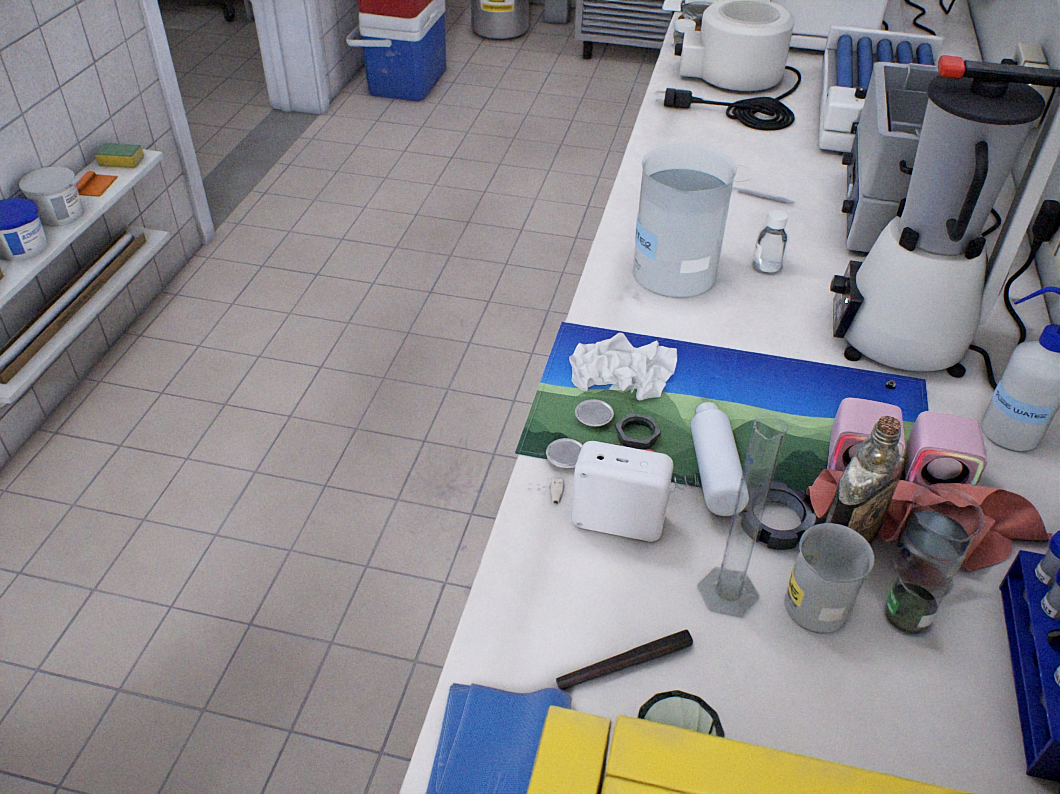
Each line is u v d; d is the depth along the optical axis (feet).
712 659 3.225
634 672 3.184
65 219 7.495
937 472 3.719
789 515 3.701
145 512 7.497
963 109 3.608
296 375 8.721
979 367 4.375
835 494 3.316
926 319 4.131
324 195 11.051
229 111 12.574
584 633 3.293
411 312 9.443
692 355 4.399
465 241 10.388
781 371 4.325
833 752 2.986
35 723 6.176
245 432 8.169
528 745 2.923
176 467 7.857
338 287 9.730
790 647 3.264
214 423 8.245
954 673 3.200
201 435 8.133
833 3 6.668
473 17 14.430
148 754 6.033
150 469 7.836
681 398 4.180
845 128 5.710
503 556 3.533
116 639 6.646
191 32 14.479
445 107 12.757
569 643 3.263
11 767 5.957
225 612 6.823
